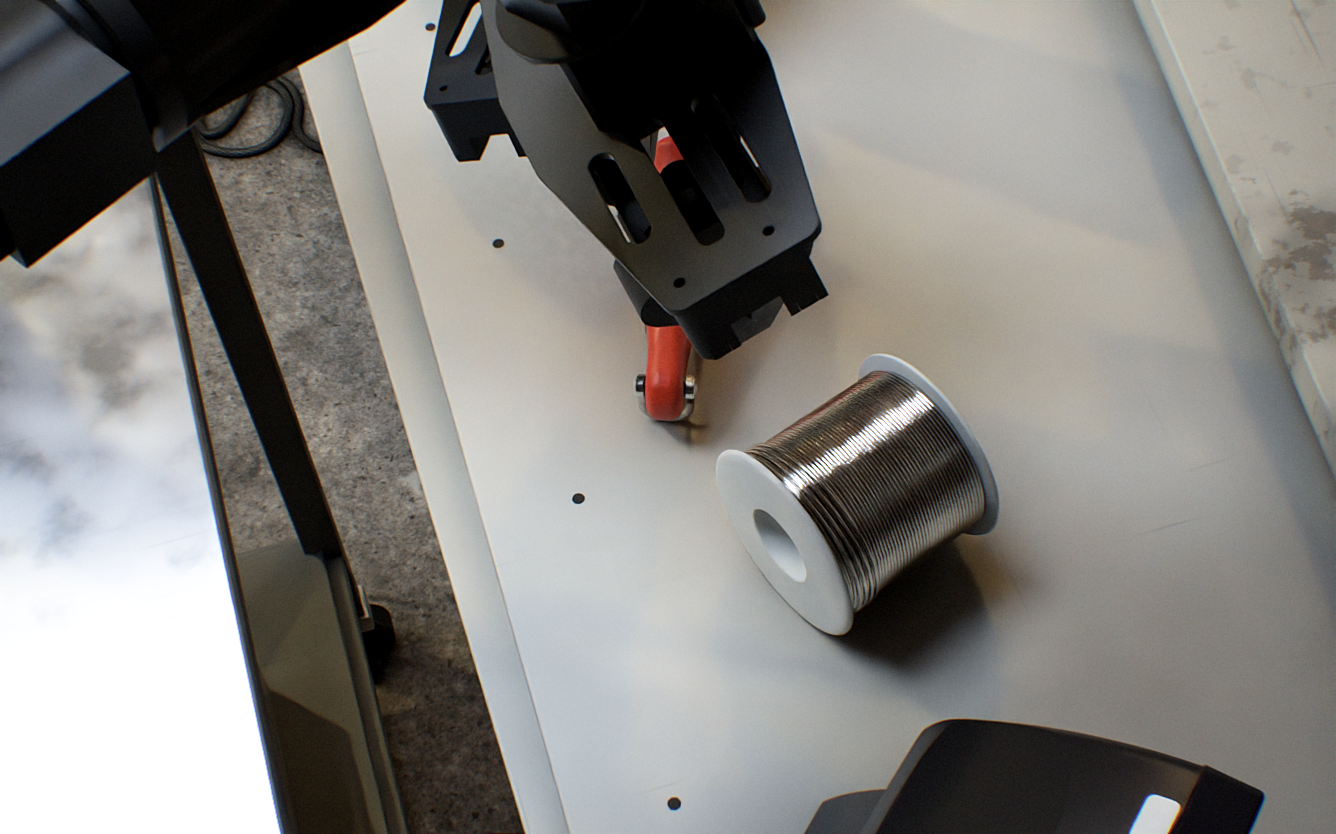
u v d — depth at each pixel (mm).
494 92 633
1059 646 725
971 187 841
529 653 732
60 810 736
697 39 502
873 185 844
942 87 872
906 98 869
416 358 828
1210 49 805
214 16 398
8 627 778
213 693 759
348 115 902
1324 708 707
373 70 891
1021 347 796
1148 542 746
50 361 846
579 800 701
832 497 681
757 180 509
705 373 796
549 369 800
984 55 881
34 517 804
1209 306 803
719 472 721
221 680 761
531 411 790
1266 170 770
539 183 852
